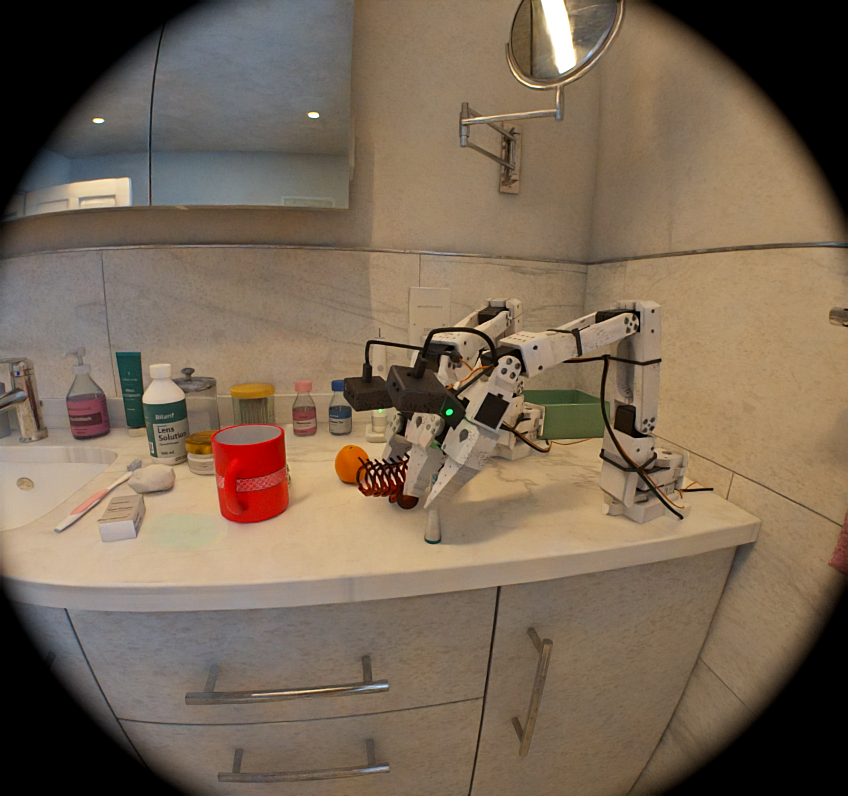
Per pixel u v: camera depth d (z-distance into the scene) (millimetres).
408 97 711
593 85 764
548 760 535
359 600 372
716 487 541
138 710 383
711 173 531
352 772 407
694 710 541
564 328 409
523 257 819
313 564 377
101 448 631
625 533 441
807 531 403
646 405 415
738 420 506
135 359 668
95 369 713
